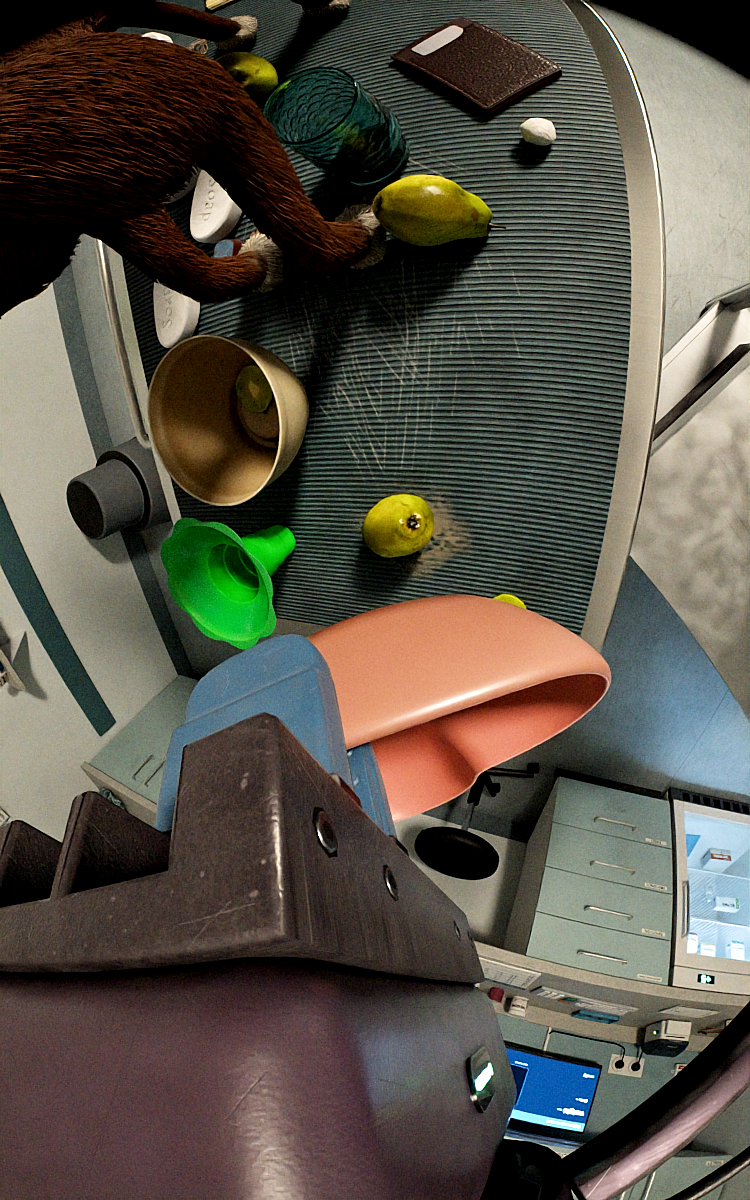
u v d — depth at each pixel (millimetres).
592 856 1272
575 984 981
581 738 1525
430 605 120
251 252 248
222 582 461
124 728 2021
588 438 288
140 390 433
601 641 405
